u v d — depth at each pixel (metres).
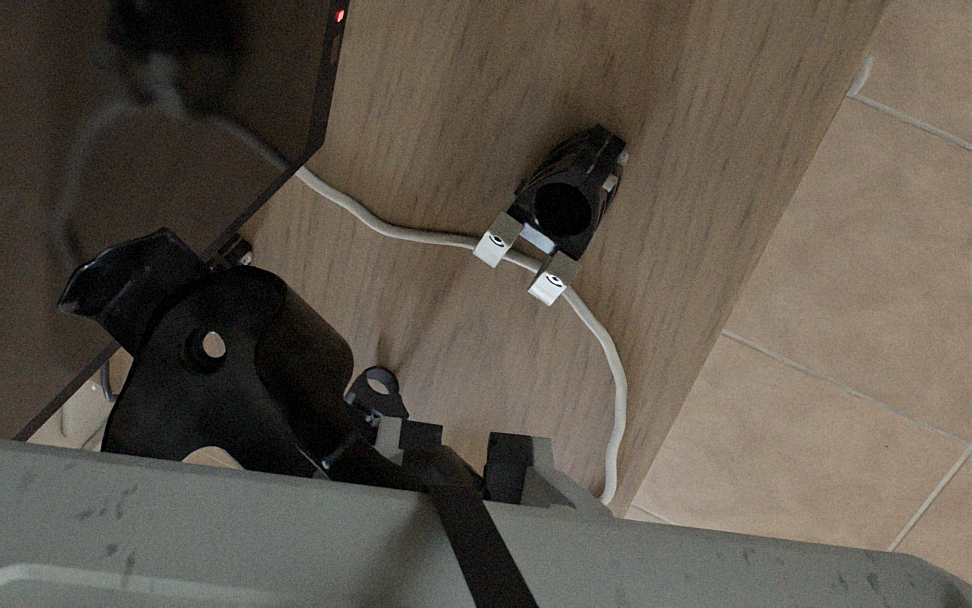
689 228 0.598
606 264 0.629
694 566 0.213
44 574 0.181
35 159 0.328
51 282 0.367
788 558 0.221
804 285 1.233
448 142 0.620
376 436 0.283
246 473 0.217
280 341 0.232
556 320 0.664
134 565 0.185
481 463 0.756
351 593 0.188
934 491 1.331
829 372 1.285
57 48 0.315
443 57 0.591
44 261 0.357
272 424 0.286
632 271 0.626
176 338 0.287
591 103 0.576
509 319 0.677
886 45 1.057
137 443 0.281
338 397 0.232
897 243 1.166
